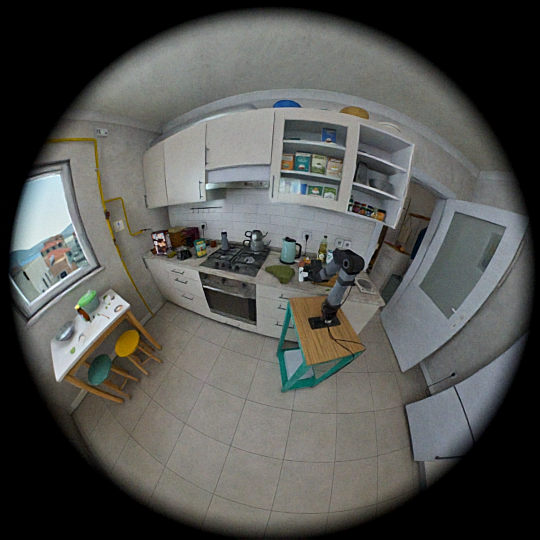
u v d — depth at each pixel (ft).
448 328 1.814
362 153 1.895
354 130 1.591
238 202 4.124
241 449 1.637
